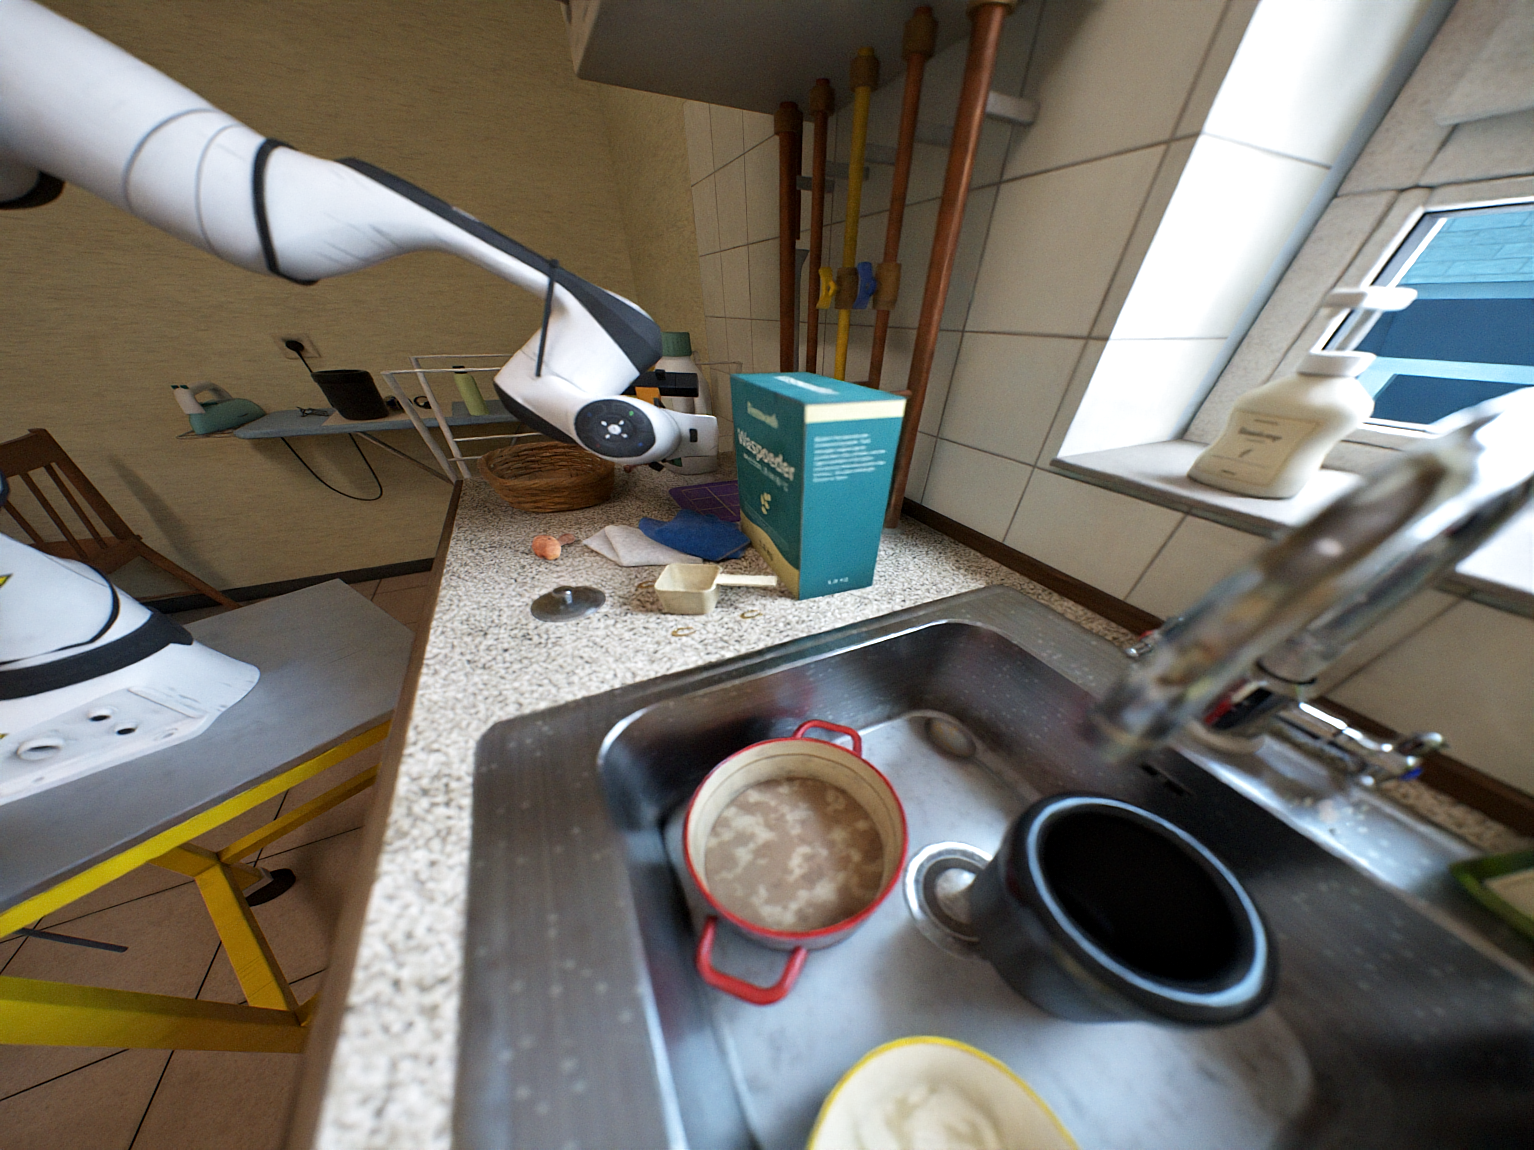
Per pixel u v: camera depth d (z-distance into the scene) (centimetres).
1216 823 31.3
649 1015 19.7
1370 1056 26.1
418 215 35.3
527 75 125.4
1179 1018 20.8
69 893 38.1
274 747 47.6
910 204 51.9
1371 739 26.7
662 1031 19.9
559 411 43.4
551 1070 18.2
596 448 43.9
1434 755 29.4
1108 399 43.8
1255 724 30.4
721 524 57.7
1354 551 11.9
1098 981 22.1
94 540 137.5
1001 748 47.4
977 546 57.8
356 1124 17.0
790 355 72.9
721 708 38.4
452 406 154.0
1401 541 11.7
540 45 123.1
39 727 42.4
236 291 128.2
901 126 41.4
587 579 51.2
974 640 45.9
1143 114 32.5
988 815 42.5
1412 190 35.8
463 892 23.8
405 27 113.0
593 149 139.5
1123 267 36.4
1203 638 13.7
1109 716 17.0
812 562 44.9
